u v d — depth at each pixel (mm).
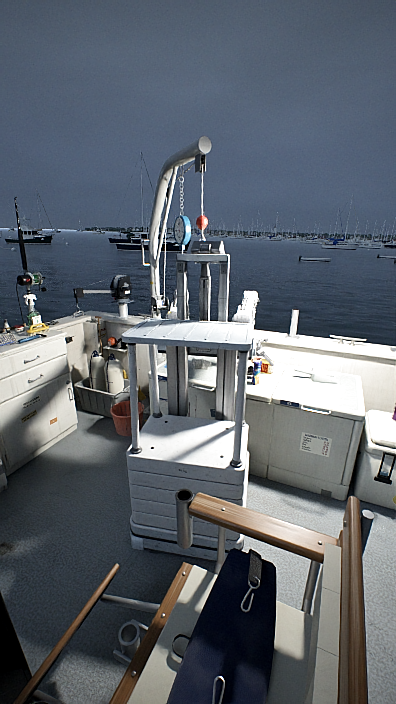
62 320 2906
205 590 859
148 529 1426
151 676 678
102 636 1193
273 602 760
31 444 2126
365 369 2216
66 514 1749
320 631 482
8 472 2031
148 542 1474
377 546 1572
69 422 2431
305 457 1866
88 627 1222
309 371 2061
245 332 1231
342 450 1755
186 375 1603
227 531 1352
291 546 781
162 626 811
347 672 380
